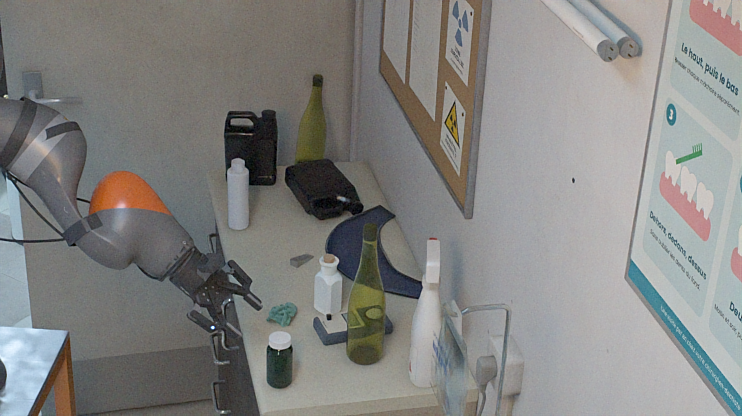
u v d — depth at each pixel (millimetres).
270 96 3217
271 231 2825
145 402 3556
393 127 2874
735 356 1328
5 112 2074
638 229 1550
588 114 1721
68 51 3013
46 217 3203
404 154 2786
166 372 3528
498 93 2103
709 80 1345
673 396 1516
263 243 2774
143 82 3103
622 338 1657
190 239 2213
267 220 2870
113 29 3018
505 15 2041
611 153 1652
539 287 1965
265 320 2495
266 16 3111
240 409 2825
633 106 1575
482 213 2237
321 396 2279
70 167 2108
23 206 3171
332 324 2444
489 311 2234
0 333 2721
